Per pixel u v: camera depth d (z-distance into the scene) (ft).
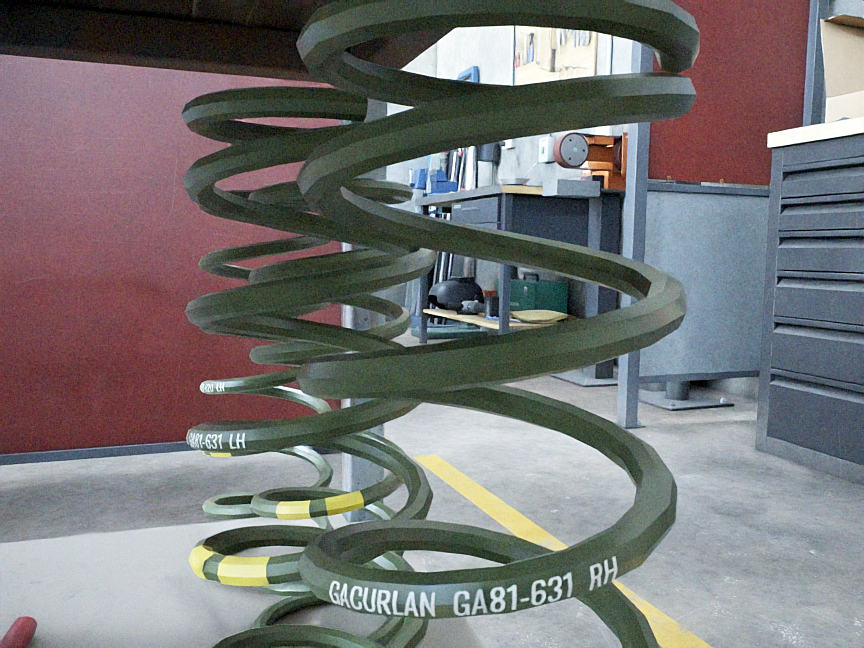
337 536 1.161
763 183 8.667
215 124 1.627
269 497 2.366
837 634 3.810
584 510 5.594
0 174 5.777
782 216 7.050
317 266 2.034
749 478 6.461
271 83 6.432
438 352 0.830
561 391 10.402
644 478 1.042
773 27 8.501
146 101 6.095
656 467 1.059
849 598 4.214
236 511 2.652
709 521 5.402
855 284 6.411
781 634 3.801
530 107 0.787
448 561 4.636
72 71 5.884
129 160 6.092
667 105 0.864
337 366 0.909
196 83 6.217
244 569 1.458
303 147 1.364
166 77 6.131
